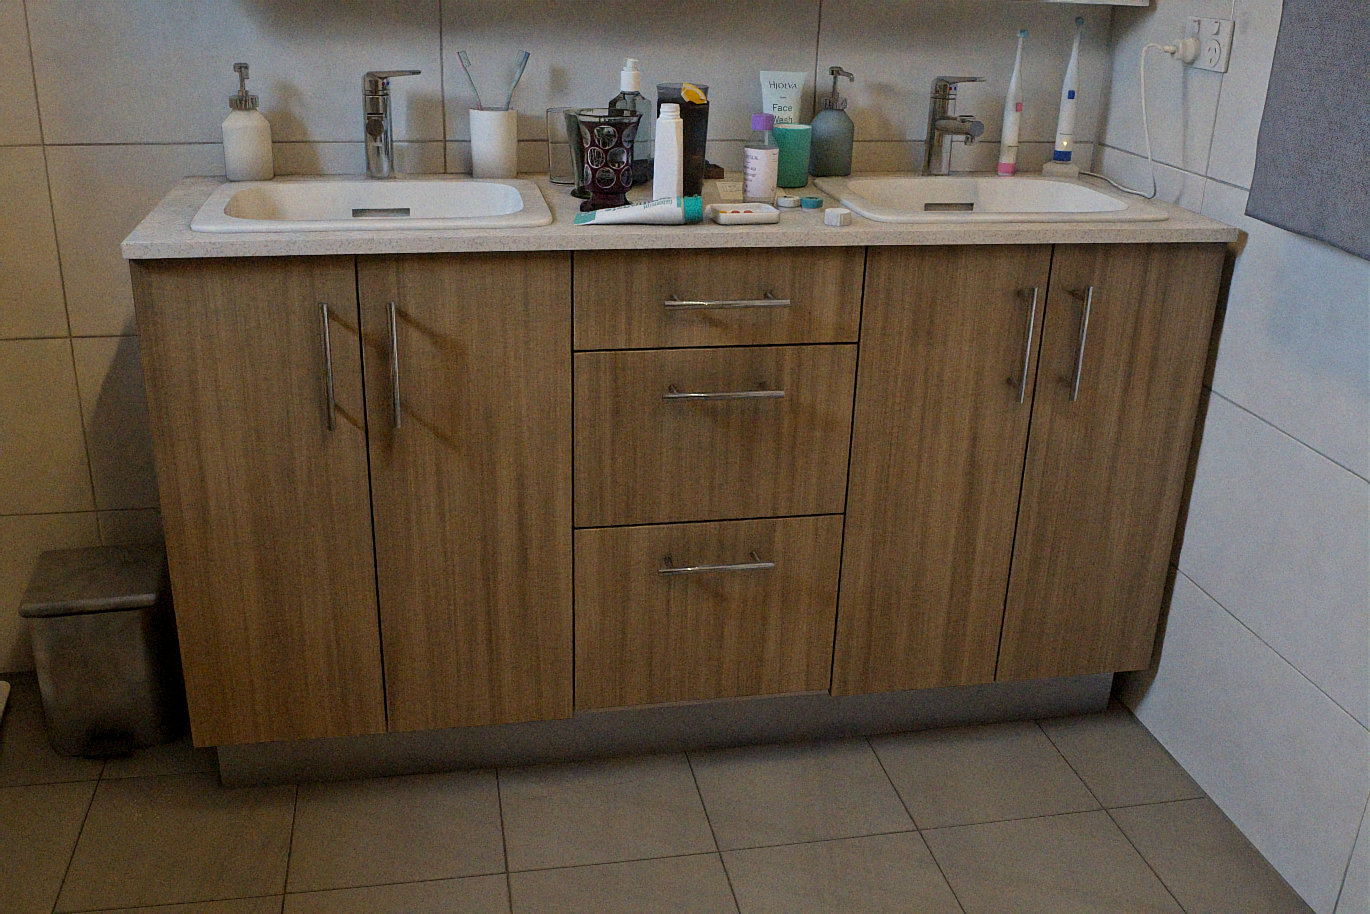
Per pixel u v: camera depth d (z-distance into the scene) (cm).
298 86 196.6
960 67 215.0
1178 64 198.4
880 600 196.3
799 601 193.6
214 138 197.1
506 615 185.3
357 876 178.0
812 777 202.6
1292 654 178.0
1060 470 193.8
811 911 174.2
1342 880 169.2
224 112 195.9
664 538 185.4
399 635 183.2
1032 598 201.5
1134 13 210.0
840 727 212.4
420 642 184.3
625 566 185.9
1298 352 174.0
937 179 207.8
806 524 189.0
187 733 208.5
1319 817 173.4
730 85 209.0
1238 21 183.0
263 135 191.1
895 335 180.5
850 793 199.0
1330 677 170.3
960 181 208.7
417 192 193.0
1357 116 148.5
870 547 192.5
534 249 164.6
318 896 174.0
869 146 217.2
